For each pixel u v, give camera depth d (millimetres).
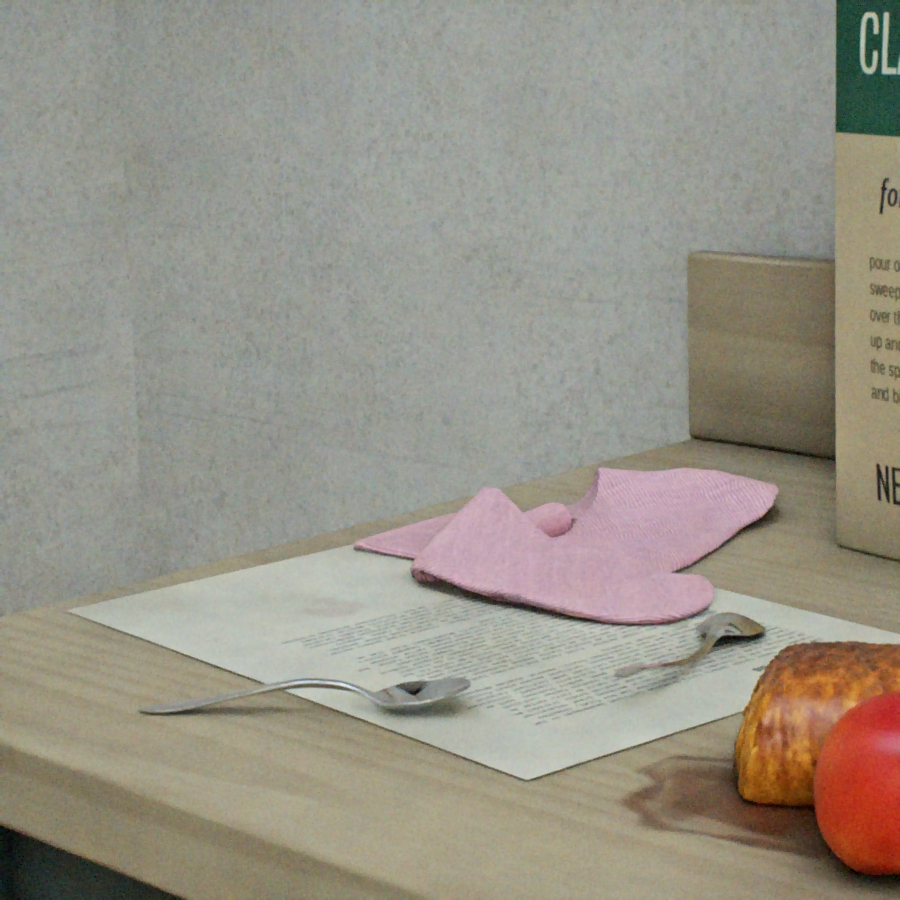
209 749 940
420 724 956
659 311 1519
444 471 1683
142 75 1874
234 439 1851
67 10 1858
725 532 1231
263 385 1816
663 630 1073
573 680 1006
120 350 1921
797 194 1429
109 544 1931
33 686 1032
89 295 1895
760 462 1412
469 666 1031
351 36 1694
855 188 1167
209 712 986
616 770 898
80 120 1875
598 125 1536
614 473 1296
